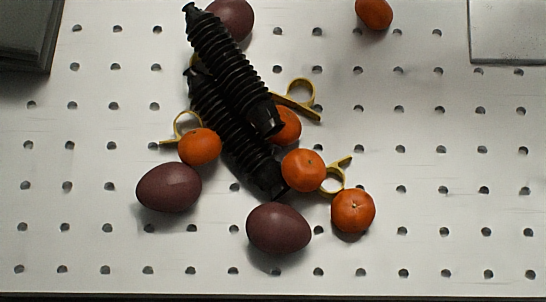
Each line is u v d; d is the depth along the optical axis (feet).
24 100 5.269
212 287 5.033
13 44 5.036
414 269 5.072
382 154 5.224
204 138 5.007
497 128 5.270
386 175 5.196
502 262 5.089
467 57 5.369
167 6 5.417
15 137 5.217
